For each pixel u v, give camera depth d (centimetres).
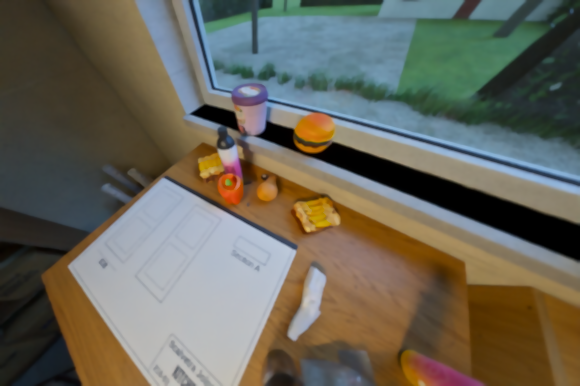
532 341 24.0
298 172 44.3
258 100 35.3
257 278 33.7
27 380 87.0
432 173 32.1
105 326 30.8
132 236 41.9
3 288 65.0
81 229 101.3
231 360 26.4
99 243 41.4
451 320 26.9
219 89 53.5
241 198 44.4
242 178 48.2
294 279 33.3
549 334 23.2
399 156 33.7
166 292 33.4
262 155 44.1
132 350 28.0
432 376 19.4
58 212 86.8
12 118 59.9
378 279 31.8
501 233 24.0
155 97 60.1
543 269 21.8
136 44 42.3
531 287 27.0
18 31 52.3
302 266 34.7
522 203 26.5
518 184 25.0
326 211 37.7
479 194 28.3
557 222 24.1
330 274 33.2
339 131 37.8
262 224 41.4
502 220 25.1
